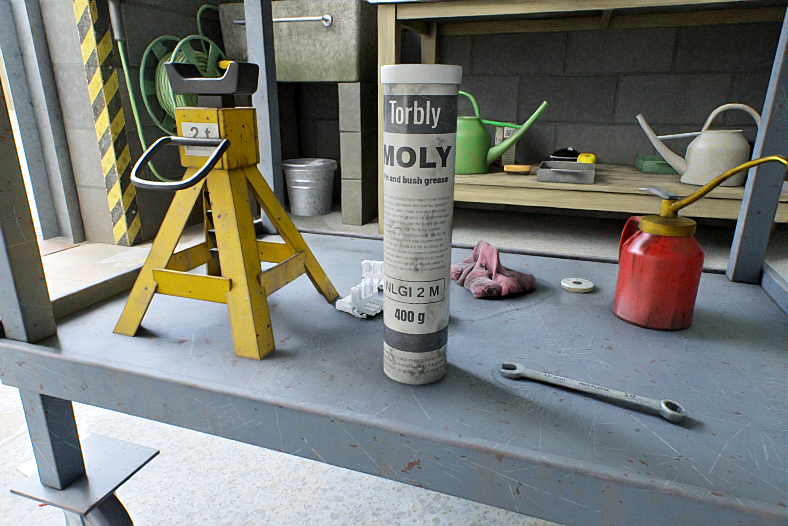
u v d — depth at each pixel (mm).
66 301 562
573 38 2190
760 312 583
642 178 1890
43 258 1747
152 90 1844
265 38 796
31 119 1861
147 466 782
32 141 1872
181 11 1999
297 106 2696
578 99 2250
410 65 355
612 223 2258
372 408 401
